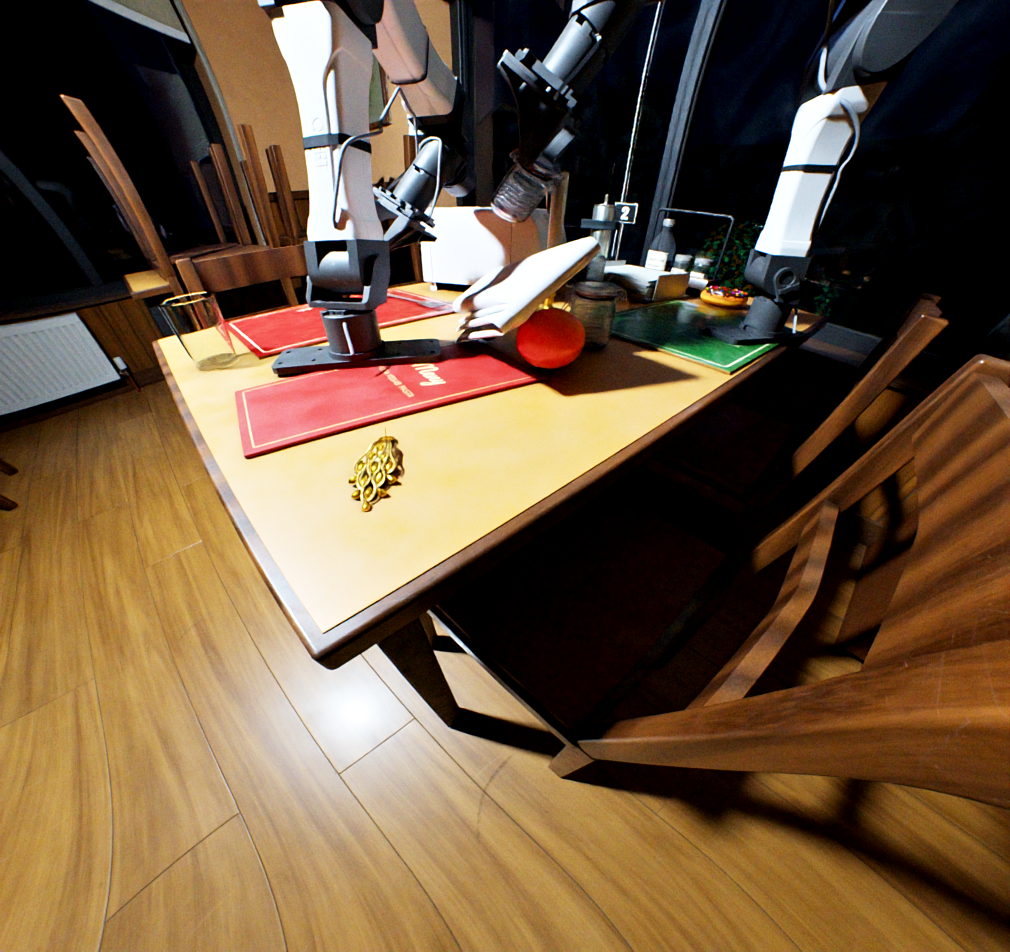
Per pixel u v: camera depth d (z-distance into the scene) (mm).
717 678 254
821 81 324
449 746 684
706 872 507
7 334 1374
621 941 452
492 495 264
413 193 478
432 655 360
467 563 220
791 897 485
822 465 1099
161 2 1235
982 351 771
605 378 422
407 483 273
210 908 468
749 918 469
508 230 609
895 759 91
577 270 323
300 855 519
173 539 1083
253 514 244
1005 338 734
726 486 697
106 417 1699
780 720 129
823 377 970
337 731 695
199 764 616
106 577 951
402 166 1603
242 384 405
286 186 1268
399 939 450
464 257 680
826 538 331
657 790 614
